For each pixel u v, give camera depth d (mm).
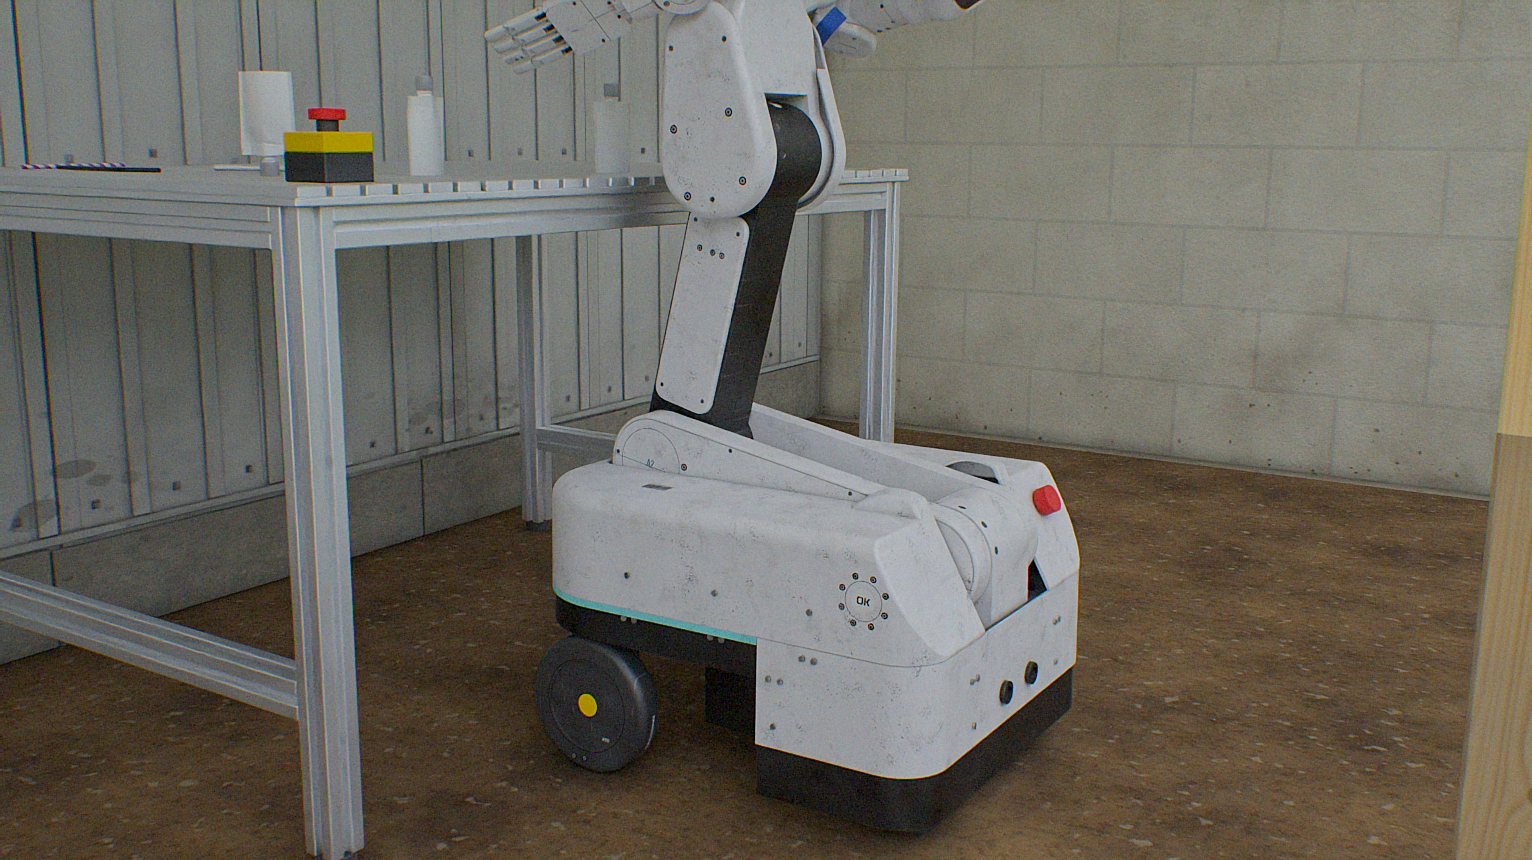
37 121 2252
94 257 2358
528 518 3094
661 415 1967
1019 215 3984
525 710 2133
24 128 2240
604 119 2083
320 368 1559
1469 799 1174
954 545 1754
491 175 1922
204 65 2490
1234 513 3291
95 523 2412
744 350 1975
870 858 1705
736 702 1929
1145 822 1801
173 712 2114
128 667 2289
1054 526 1995
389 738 2030
